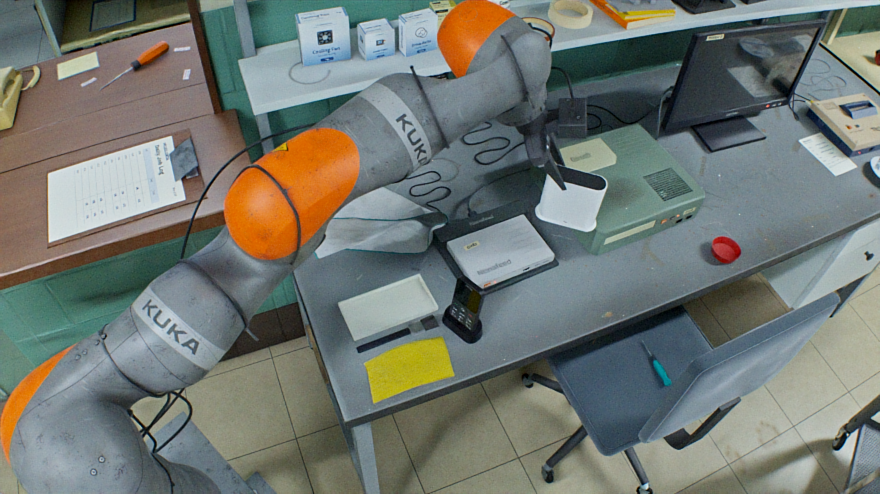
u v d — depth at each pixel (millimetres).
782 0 1493
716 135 1550
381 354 1121
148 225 1087
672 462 1809
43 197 1125
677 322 1624
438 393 1091
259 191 728
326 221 791
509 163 1461
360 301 1193
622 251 1300
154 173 1169
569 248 1300
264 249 758
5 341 1973
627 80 1707
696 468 1796
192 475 1009
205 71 1206
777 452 1826
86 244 1053
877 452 1673
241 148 1226
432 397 1094
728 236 1339
